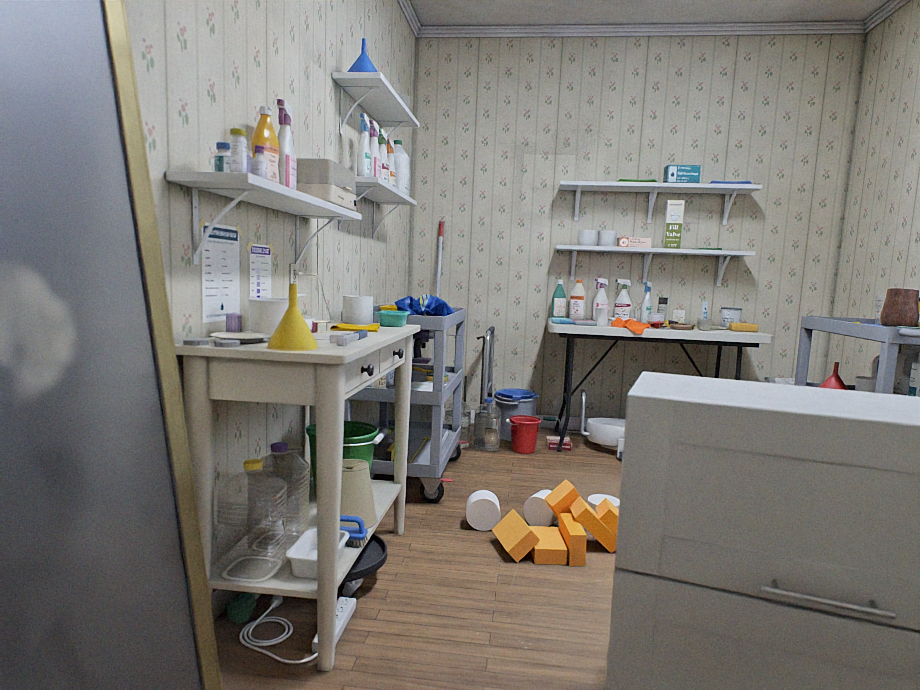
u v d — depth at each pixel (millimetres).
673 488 1254
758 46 3688
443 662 1581
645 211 3879
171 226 1439
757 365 3907
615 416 4056
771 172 3762
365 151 2524
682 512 1252
